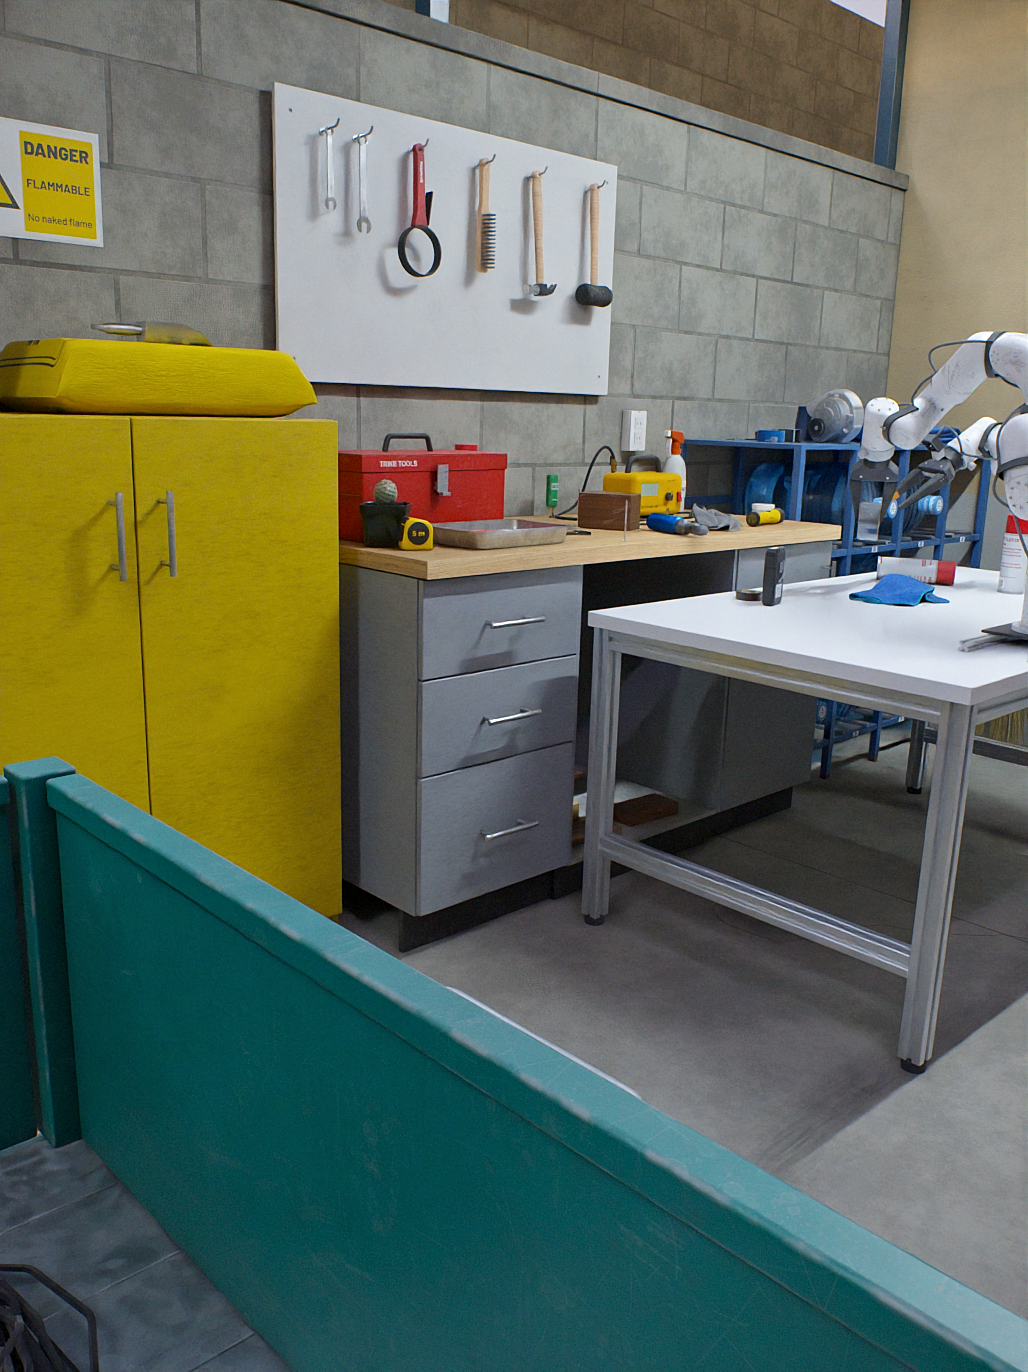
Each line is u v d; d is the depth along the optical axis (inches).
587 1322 19.06
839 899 110.69
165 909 28.86
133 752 81.63
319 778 93.51
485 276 114.63
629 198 128.09
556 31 193.49
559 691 101.00
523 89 114.80
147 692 81.48
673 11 211.62
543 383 122.93
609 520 113.62
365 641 94.46
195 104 92.09
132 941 30.71
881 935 83.05
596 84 120.73
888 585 109.42
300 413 104.48
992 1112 76.79
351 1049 23.28
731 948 99.83
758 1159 71.32
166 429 78.61
